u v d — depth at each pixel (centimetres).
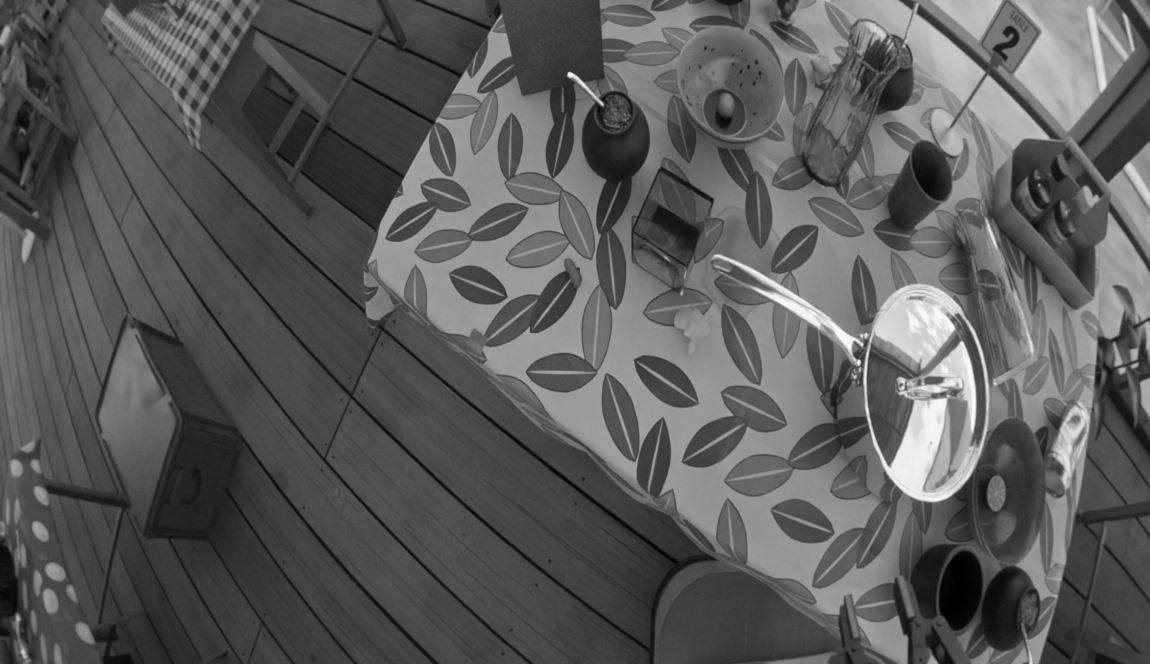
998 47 44.4
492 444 137.0
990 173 59.6
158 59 96.9
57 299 191.6
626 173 62.3
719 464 57.3
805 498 54.9
